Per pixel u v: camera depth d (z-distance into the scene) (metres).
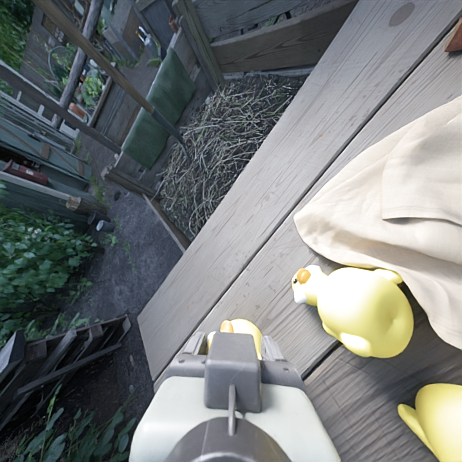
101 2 0.919
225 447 0.064
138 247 2.364
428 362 0.148
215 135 0.769
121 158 1.013
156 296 0.368
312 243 0.196
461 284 0.144
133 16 4.493
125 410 1.630
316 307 0.194
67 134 7.775
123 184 1.075
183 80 0.982
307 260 0.211
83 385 1.849
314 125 0.258
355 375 0.166
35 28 6.865
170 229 0.868
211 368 0.087
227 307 0.259
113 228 3.018
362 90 0.233
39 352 1.366
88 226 3.800
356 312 0.121
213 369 0.087
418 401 0.135
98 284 2.754
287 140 0.278
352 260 0.157
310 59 0.691
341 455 0.162
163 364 0.304
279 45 0.726
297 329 0.199
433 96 0.193
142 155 1.052
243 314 0.241
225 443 0.065
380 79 0.225
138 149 1.021
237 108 0.746
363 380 0.162
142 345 1.748
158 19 2.917
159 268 1.948
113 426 1.305
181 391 0.095
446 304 0.121
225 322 0.189
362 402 0.160
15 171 2.900
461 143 0.155
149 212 2.456
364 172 0.185
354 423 0.161
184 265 0.343
